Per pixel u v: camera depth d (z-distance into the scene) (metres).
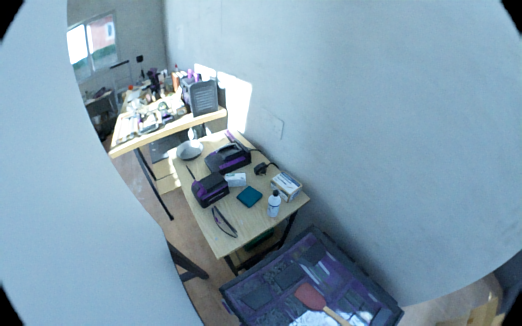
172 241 1.140
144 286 0.185
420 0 0.098
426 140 0.229
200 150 0.779
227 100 0.933
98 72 1.874
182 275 0.784
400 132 0.278
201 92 0.799
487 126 0.092
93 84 1.861
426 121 0.217
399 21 0.165
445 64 0.133
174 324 0.180
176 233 1.198
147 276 0.218
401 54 0.203
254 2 0.428
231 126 1.027
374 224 0.414
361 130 0.364
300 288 0.358
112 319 0.070
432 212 0.244
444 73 0.144
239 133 0.966
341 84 0.357
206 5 0.681
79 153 0.150
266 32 0.467
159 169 1.323
